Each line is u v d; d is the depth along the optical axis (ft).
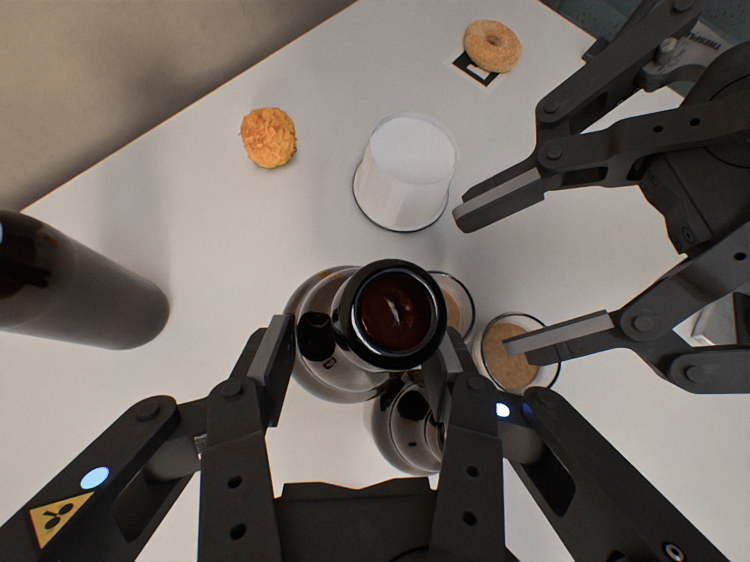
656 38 0.369
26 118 1.313
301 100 1.416
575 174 0.449
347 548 0.187
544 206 1.404
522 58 1.698
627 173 0.407
